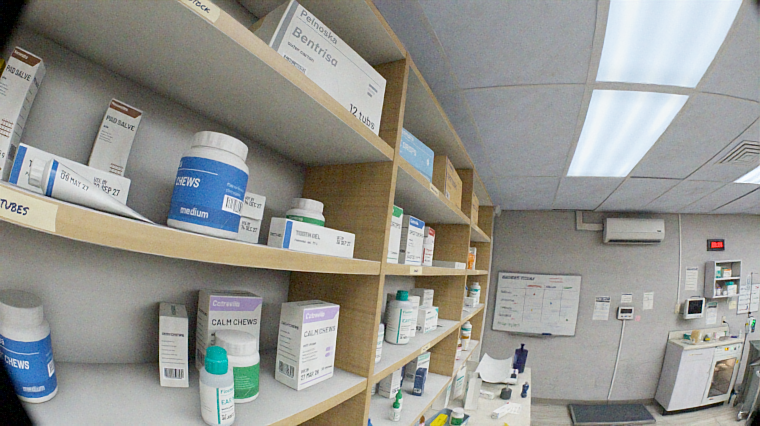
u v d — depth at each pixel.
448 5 0.793
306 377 0.372
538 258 3.314
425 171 0.727
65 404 0.103
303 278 0.553
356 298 0.491
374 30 0.486
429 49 1.032
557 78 1.036
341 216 0.543
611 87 0.965
